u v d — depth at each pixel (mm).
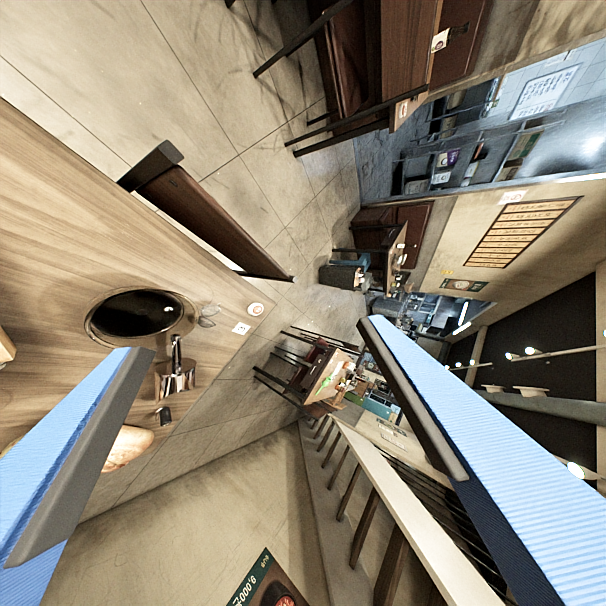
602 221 1647
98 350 319
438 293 3725
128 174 265
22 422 279
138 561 994
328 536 1526
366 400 5910
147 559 1014
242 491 1658
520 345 2788
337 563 1349
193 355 475
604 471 1233
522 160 2396
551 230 1870
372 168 2348
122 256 301
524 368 2495
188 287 403
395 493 1340
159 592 920
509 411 2415
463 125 2660
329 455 2479
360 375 3202
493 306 3433
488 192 1770
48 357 276
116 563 956
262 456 2232
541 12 945
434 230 2386
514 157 2307
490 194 1779
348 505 2005
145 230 312
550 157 2371
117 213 279
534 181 1576
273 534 1404
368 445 2043
